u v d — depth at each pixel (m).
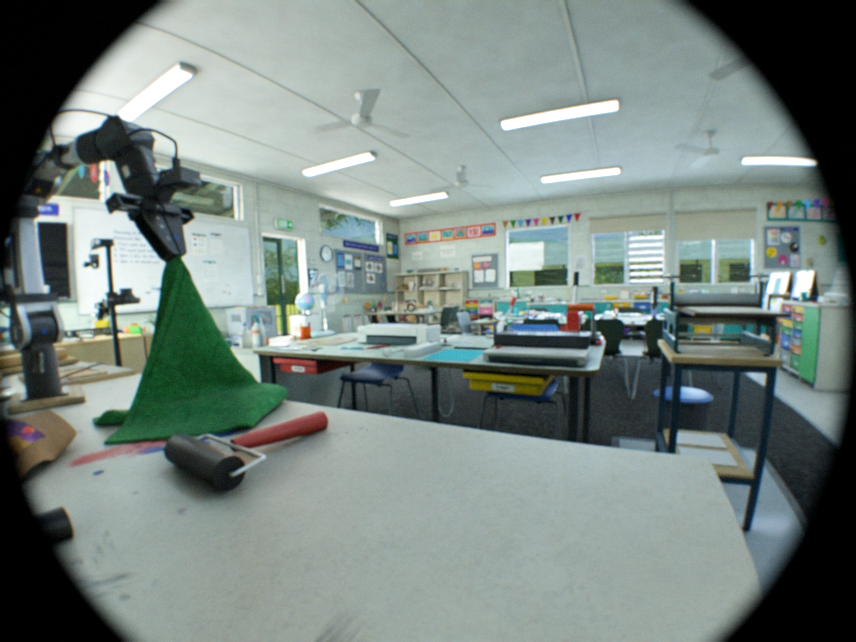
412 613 0.184
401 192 6.893
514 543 0.239
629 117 3.826
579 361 1.308
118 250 3.977
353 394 2.794
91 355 2.430
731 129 3.859
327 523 0.268
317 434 0.450
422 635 0.169
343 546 0.241
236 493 0.309
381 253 8.820
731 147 4.411
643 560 0.211
